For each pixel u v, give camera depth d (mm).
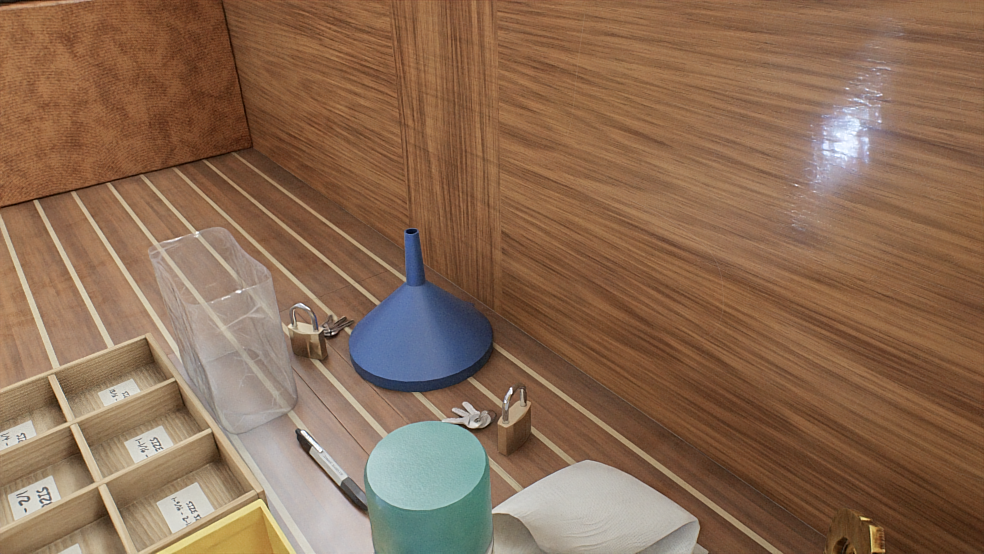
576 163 616
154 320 817
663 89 513
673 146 523
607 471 550
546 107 623
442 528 322
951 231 388
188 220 1055
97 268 930
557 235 673
